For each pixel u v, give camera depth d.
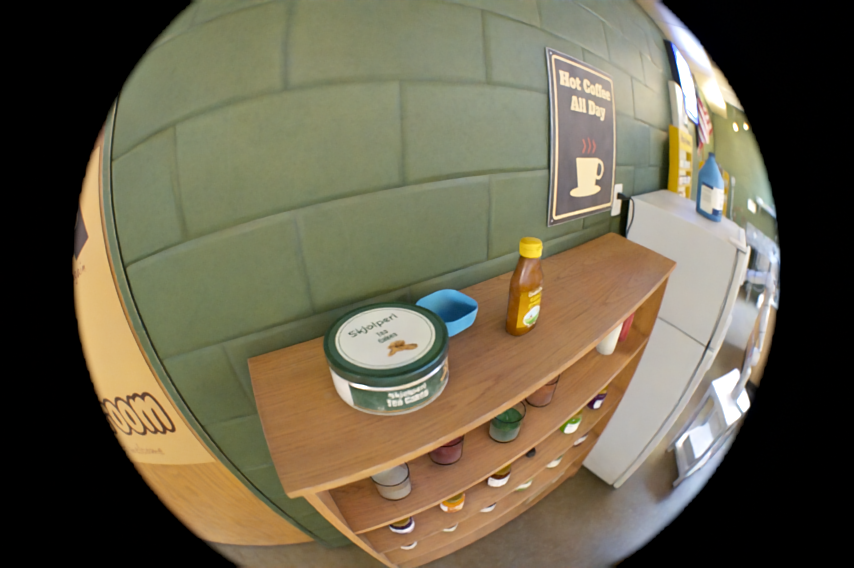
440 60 0.529
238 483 0.707
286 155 0.466
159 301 0.407
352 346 0.466
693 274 0.811
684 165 1.239
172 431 0.529
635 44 0.854
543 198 0.807
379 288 0.649
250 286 0.508
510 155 0.700
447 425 0.420
